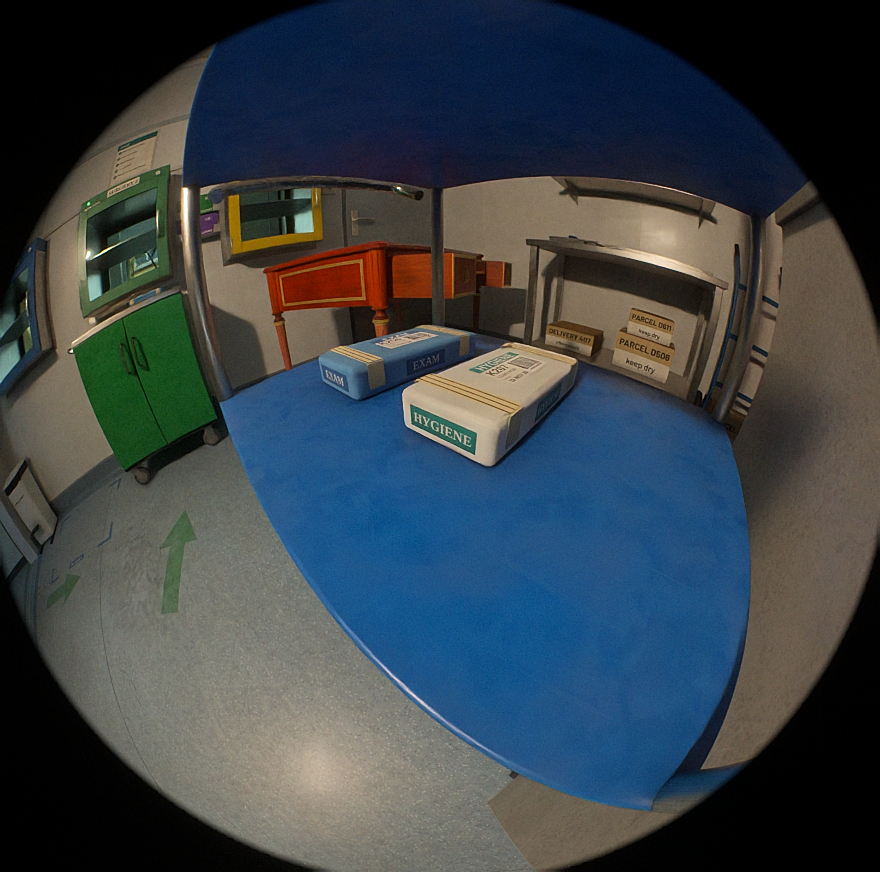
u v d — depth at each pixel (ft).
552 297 5.791
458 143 0.621
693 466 0.571
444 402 0.615
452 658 0.287
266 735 0.830
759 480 0.554
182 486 2.831
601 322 5.242
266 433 0.734
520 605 0.348
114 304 2.025
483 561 0.417
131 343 1.972
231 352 4.361
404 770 0.799
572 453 0.643
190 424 3.115
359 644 0.302
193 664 1.099
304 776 0.619
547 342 5.133
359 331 6.458
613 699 0.198
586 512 0.487
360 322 6.364
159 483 2.822
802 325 0.288
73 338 1.469
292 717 1.023
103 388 1.778
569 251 4.030
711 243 2.548
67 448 1.793
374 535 0.461
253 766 0.545
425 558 0.424
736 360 0.636
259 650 1.415
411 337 1.077
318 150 0.558
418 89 0.283
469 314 7.716
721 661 0.165
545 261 5.433
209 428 3.466
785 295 0.377
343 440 0.701
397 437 0.710
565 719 0.193
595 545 0.422
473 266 2.875
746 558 0.301
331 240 4.806
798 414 0.349
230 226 2.815
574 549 0.421
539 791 0.368
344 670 1.417
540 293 5.950
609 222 3.916
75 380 1.755
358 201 4.693
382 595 0.367
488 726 0.202
